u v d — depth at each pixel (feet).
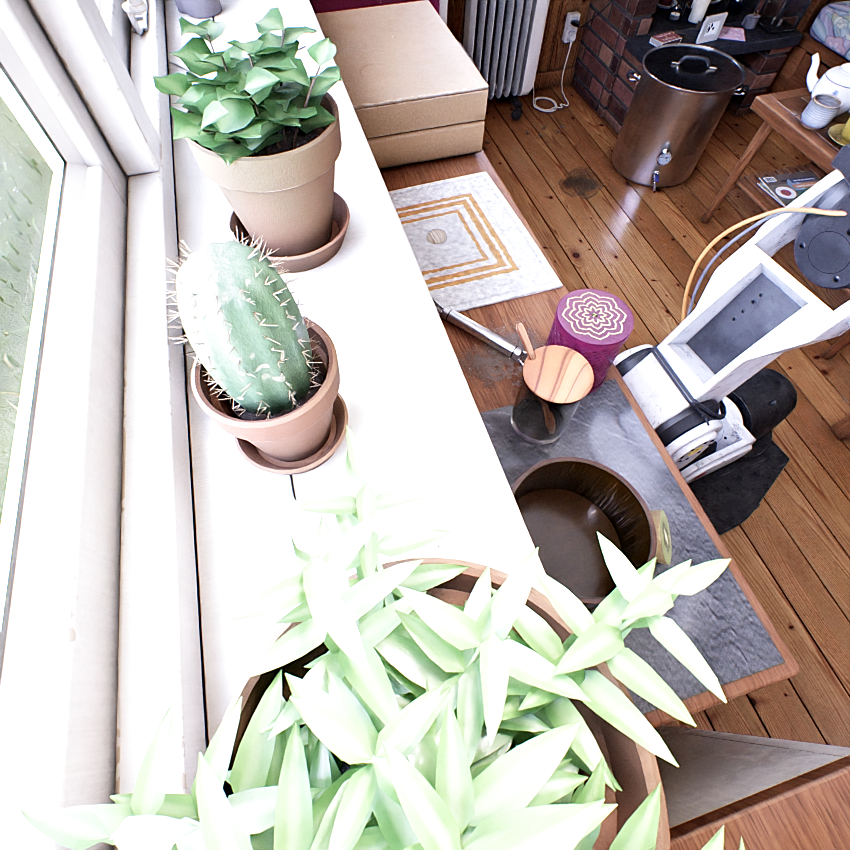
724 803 1.313
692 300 2.576
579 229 6.263
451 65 2.697
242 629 0.884
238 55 1.088
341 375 1.171
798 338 2.007
